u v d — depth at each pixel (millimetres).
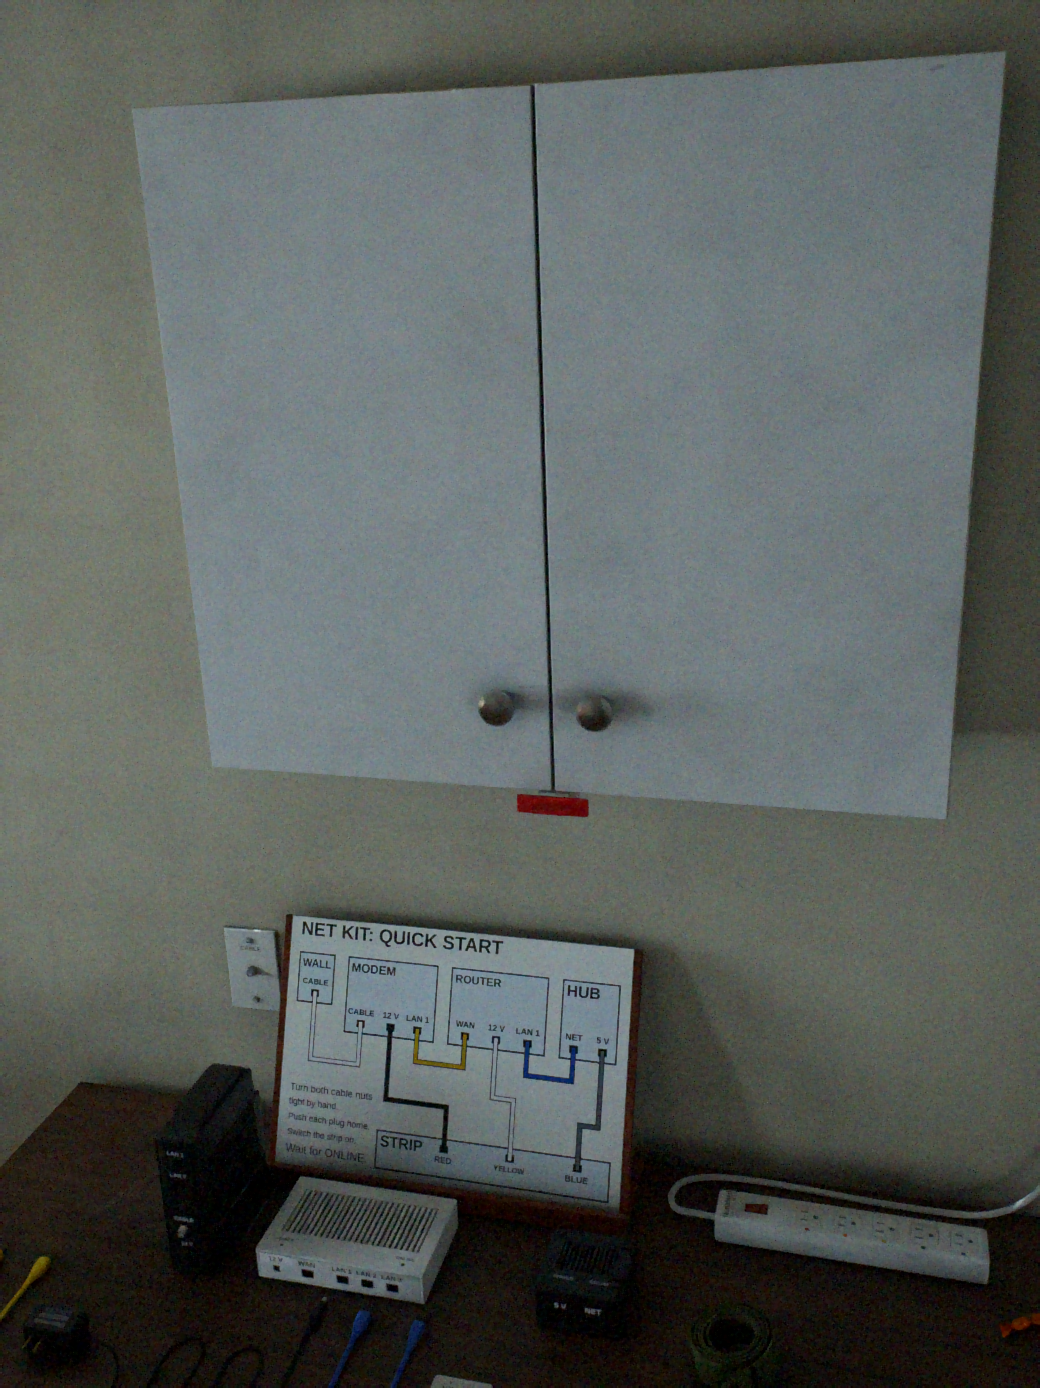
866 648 1188
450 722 1315
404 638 1299
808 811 1487
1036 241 1251
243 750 1386
